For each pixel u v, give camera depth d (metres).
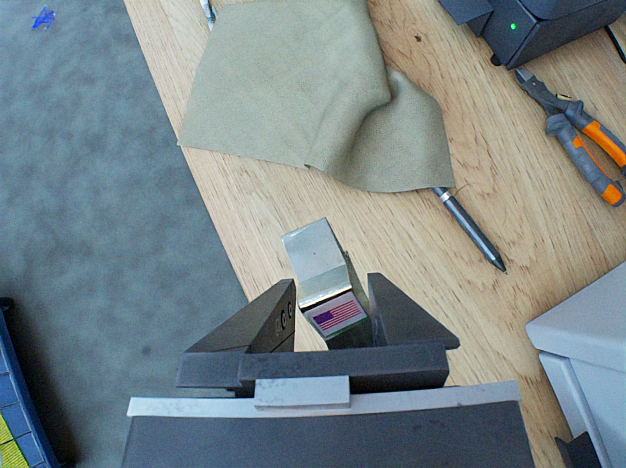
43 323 1.161
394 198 0.394
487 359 0.367
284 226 0.396
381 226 0.391
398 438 0.081
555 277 0.374
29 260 1.195
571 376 0.304
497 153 0.395
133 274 1.167
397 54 0.417
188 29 0.437
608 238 0.376
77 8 1.334
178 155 1.212
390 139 0.400
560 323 0.308
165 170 1.208
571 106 0.378
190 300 1.146
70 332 1.152
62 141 1.248
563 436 0.350
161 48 0.435
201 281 1.152
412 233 0.388
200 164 0.411
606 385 0.254
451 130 0.401
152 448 0.084
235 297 1.140
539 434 0.352
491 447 0.076
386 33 0.421
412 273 0.383
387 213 0.392
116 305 1.156
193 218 1.180
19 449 0.940
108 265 1.175
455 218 0.381
